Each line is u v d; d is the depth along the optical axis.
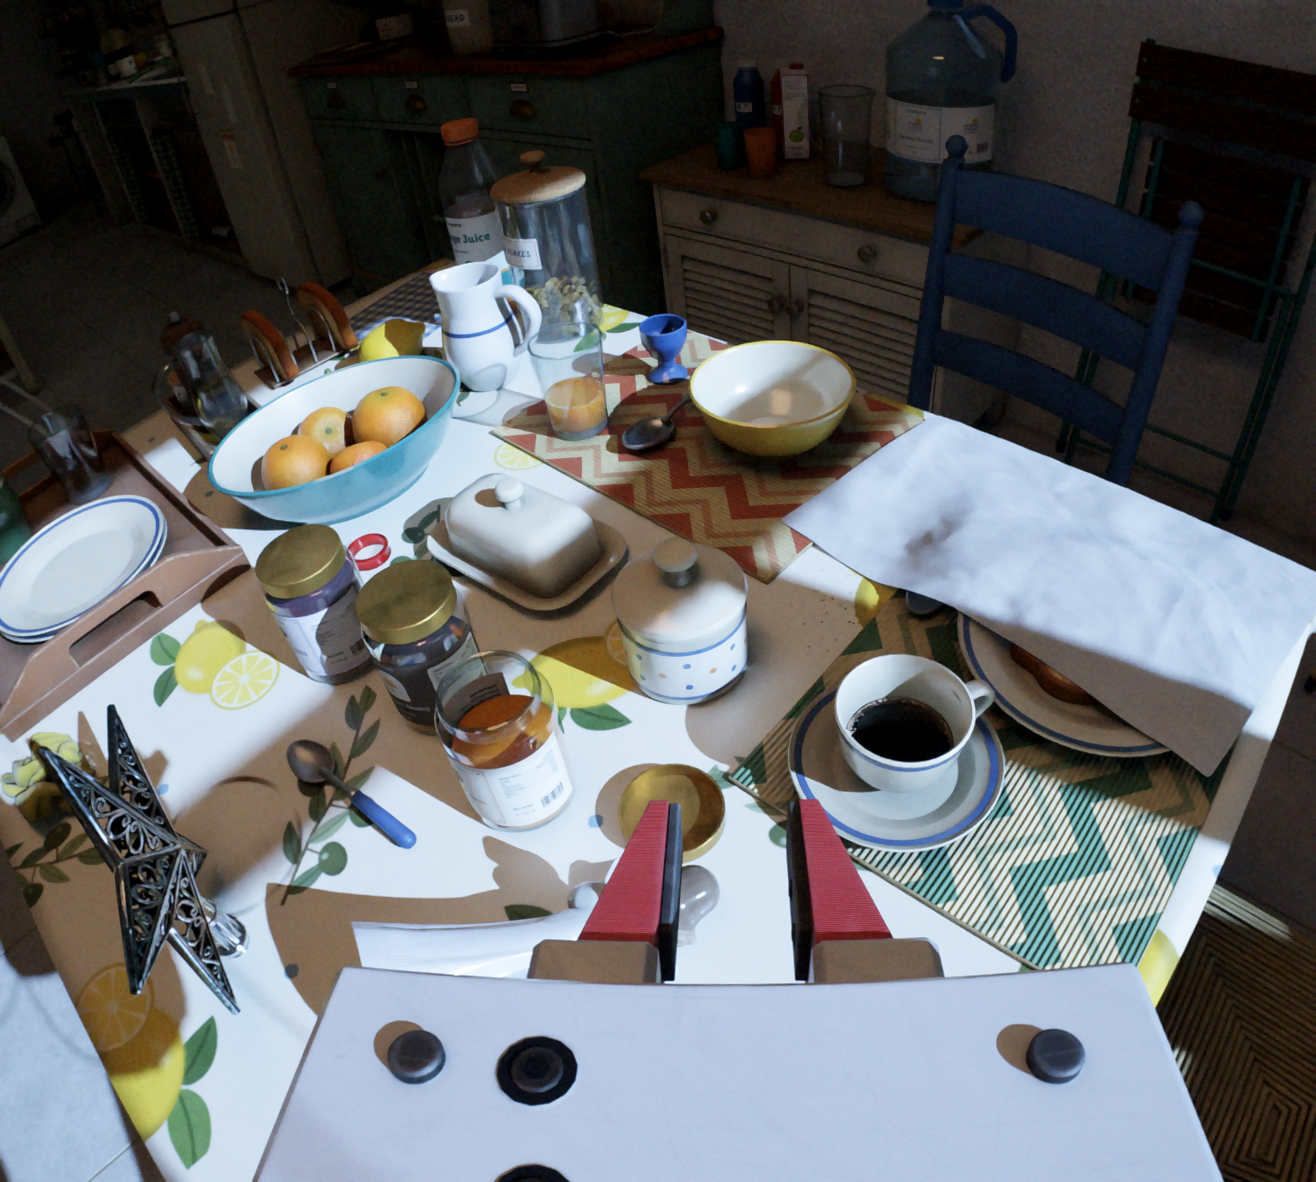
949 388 1.750
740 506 0.752
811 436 0.740
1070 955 0.438
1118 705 0.531
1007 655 0.588
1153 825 0.487
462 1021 0.087
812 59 1.883
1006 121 1.660
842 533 0.714
